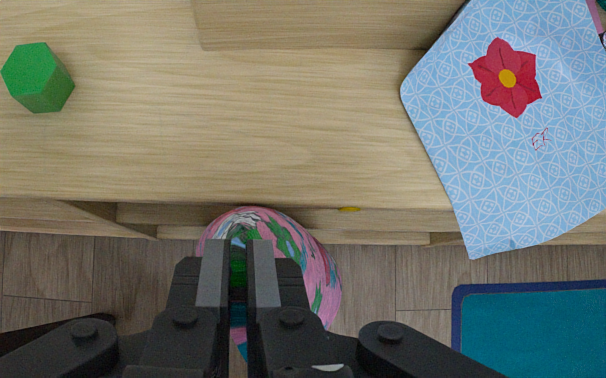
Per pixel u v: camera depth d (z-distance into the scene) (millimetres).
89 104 349
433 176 366
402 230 645
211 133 354
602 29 403
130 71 356
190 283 120
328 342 93
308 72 369
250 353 108
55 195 337
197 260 131
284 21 326
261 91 363
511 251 987
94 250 904
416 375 85
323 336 95
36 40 352
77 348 84
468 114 371
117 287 898
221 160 352
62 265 893
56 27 356
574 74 380
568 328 969
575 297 982
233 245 135
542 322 966
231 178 351
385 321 101
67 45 354
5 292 871
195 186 347
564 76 382
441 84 377
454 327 948
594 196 374
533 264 988
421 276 960
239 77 363
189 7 369
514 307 965
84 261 899
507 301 965
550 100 382
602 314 982
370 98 371
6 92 343
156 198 344
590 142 381
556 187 371
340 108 367
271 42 356
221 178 350
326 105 366
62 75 324
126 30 361
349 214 640
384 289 949
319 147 361
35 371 76
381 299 945
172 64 360
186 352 87
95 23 359
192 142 352
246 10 308
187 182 347
